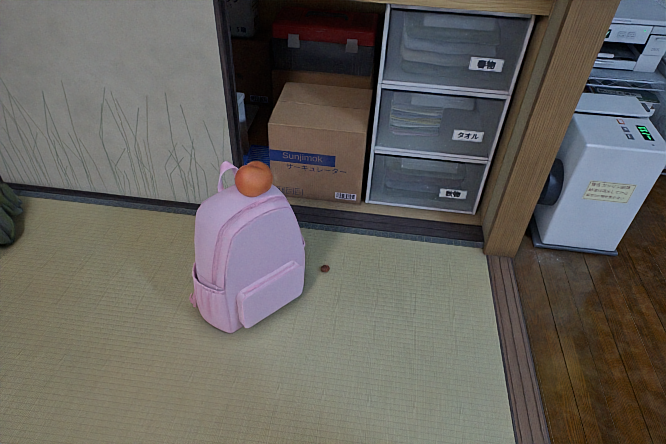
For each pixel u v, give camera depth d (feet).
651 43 5.284
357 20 6.200
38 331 4.285
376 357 4.213
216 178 5.293
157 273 4.833
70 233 5.207
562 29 3.642
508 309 4.654
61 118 5.033
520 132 4.480
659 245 5.429
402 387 4.012
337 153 5.284
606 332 4.514
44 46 4.528
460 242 5.336
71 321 4.374
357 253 5.148
